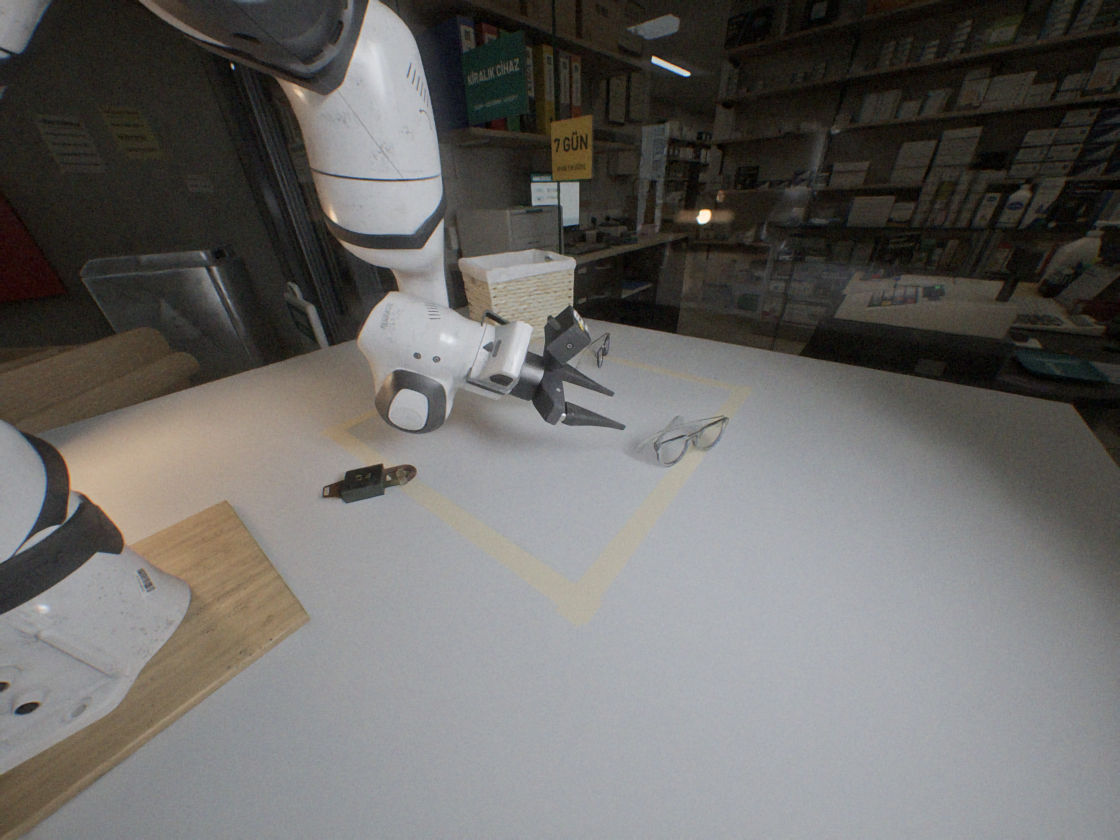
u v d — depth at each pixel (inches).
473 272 39.21
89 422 29.83
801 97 131.03
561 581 15.88
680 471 21.72
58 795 10.35
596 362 36.13
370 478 20.95
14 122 87.78
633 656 13.22
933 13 104.57
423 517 19.42
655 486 20.73
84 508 12.41
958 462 21.43
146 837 9.87
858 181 121.79
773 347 122.60
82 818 10.23
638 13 92.89
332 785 10.61
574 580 15.91
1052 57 98.10
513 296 38.51
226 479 22.82
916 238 70.75
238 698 12.59
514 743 11.25
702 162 327.13
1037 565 15.63
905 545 16.74
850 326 40.17
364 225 12.81
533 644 13.71
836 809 9.80
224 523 19.05
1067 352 39.97
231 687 12.89
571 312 17.81
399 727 11.71
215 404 31.68
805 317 124.59
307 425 28.03
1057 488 19.36
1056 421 24.53
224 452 25.37
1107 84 88.65
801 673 12.55
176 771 11.01
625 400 29.36
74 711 11.87
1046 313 50.60
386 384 17.57
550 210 66.17
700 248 172.09
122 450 26.10
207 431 27.87
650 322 110.61
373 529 18.85
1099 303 49.41
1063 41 89.34
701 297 170.12
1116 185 99.62
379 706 12.22
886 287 44.21
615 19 74.56
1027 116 103.99
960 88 109.18
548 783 10.46
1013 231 88.45
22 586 10.77
